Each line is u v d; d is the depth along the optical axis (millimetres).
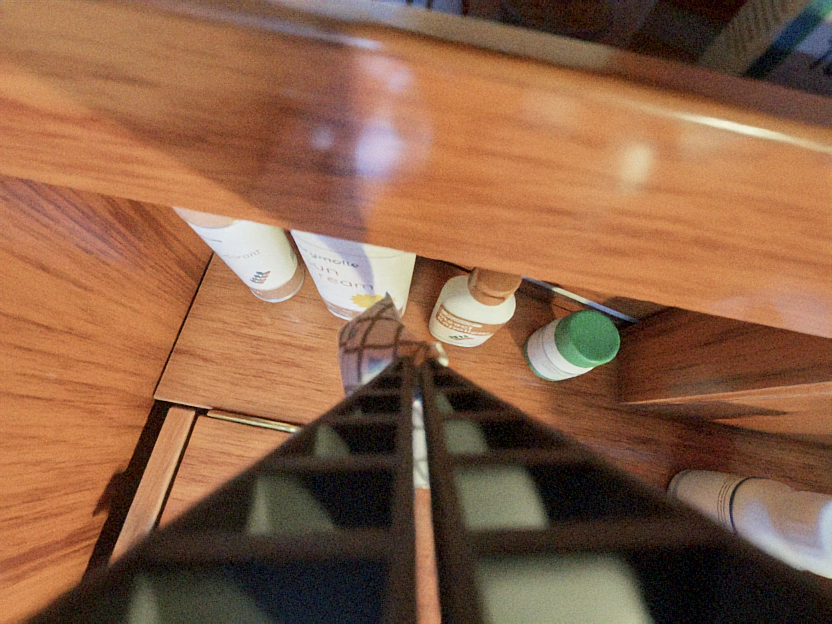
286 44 52
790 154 54
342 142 69
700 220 71
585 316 239
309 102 61
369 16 50
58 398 189
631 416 288
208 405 264
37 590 197
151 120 72
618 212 73
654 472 274
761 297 94
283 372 277
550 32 72
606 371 299
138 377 247
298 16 50
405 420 52
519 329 306
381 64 52
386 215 90
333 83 57
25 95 71
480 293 194
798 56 66
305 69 55
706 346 216
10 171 102
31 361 171
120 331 223
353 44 51
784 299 93
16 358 164
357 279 203
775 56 67
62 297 181
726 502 220
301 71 56
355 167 75
